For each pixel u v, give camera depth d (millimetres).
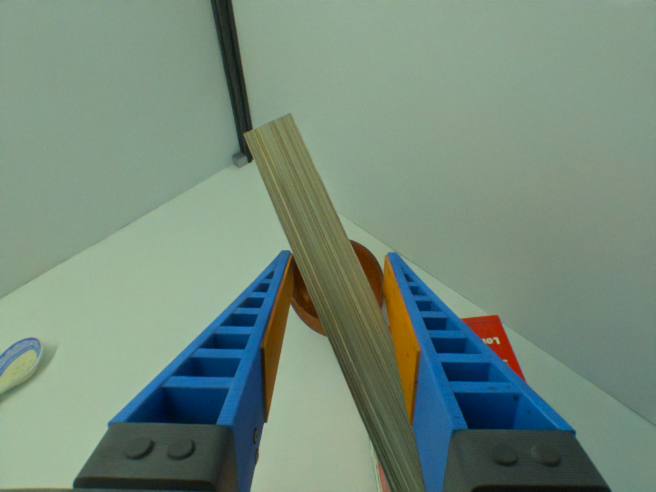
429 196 504
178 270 592
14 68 440
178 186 682
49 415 462
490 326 382
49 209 547
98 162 562
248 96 661
